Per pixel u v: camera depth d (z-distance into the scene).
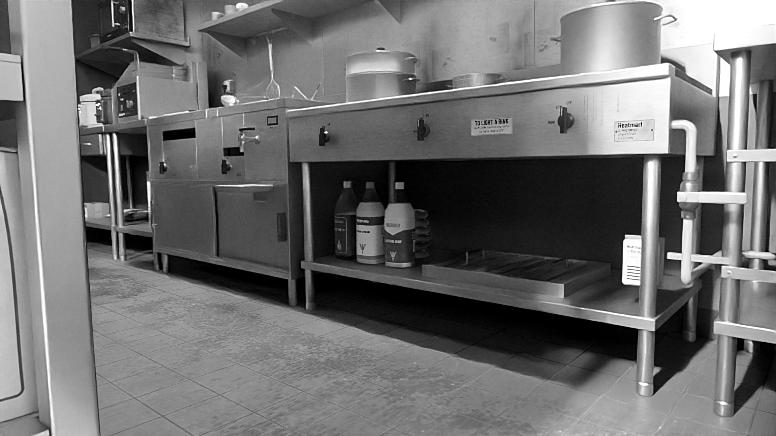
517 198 2.105
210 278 2.739
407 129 1.661
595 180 1.896
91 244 4.048
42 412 0.451
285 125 2.064
